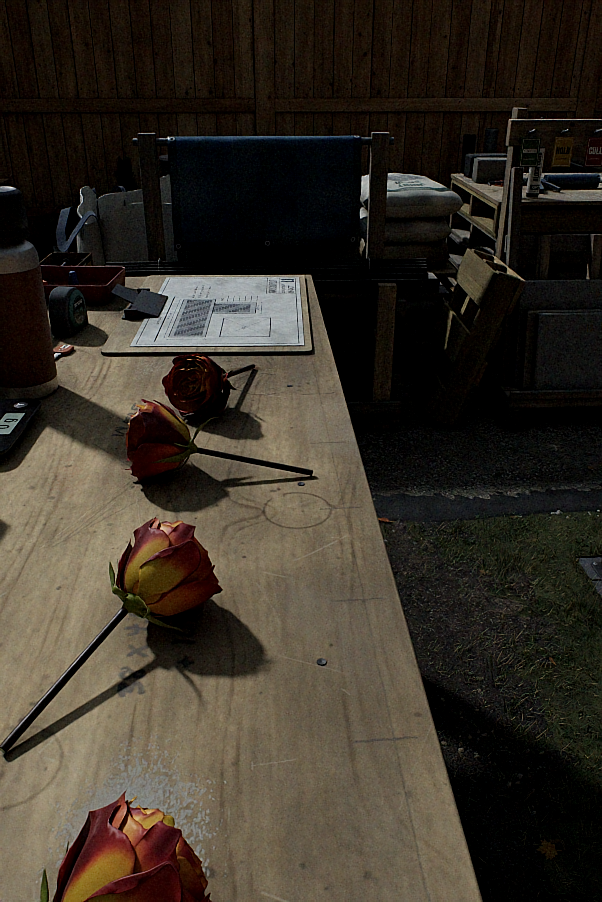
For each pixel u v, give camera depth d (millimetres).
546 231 3076
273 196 2807
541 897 1291
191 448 834
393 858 445
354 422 2886
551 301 2884
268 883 432
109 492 820
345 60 5479
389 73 5534
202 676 576
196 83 5493
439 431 2914
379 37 5425
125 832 371
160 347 1215
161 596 592
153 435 807
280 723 536
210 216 2820
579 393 2862
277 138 2723
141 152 2723
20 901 422
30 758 508
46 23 5269
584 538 2256
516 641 1860
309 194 2792
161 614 603
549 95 5663
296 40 5404
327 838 457
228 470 865
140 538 611
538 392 2851
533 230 3072
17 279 963
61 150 5645
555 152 2736
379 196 2839
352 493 819
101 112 5544
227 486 832
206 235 2853
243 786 489
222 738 524
